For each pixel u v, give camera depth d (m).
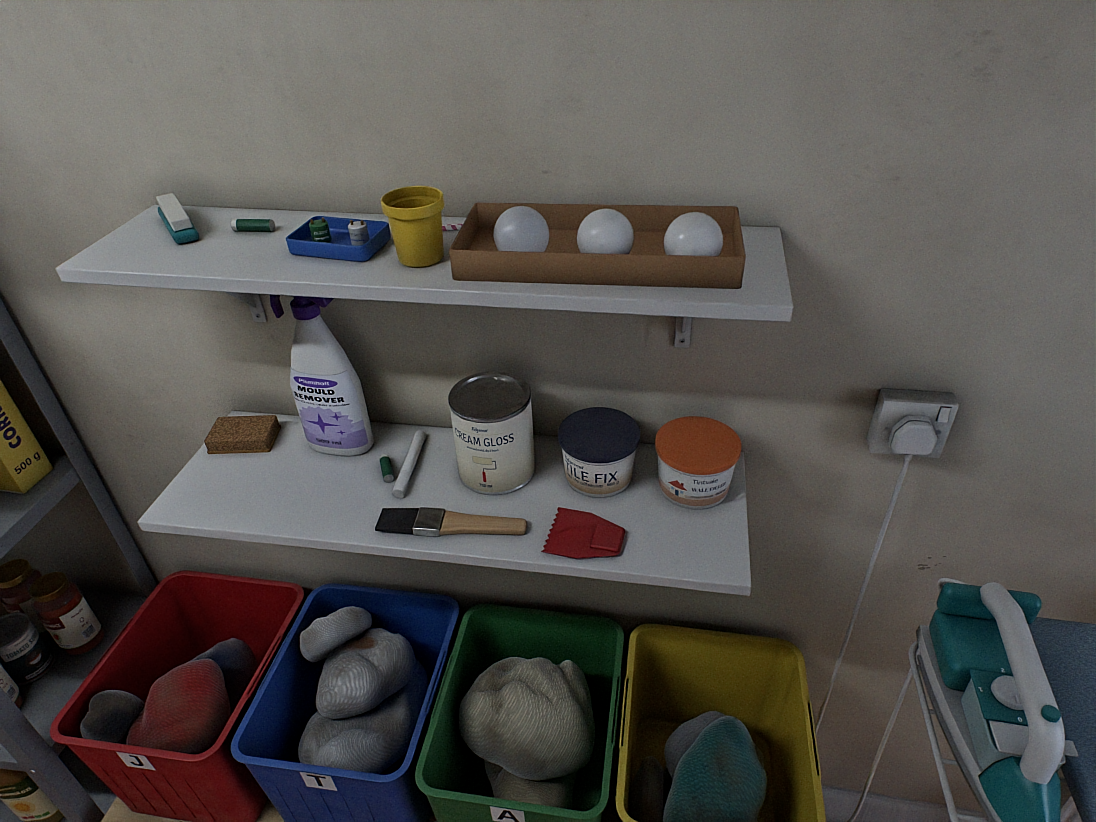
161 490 1.355
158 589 1.418
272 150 0.922
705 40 0.769
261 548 1.409
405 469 1.044
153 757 1.181
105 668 1.300
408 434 1.134
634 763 1.364
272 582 1.420
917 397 0.957
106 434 1.288
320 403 1.040
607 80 0.807
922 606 1.202
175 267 0.841
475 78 0.829
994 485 1.038
